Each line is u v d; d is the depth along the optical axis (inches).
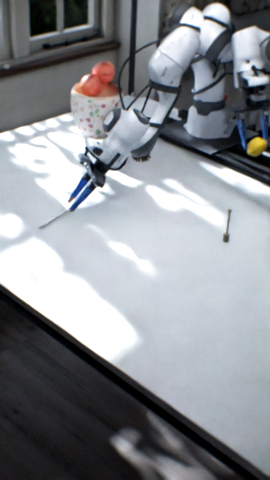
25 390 106.25
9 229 86.84
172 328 71.64
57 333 73.56
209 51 90.50
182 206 93.39
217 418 61.37
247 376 66.02
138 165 103.42
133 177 100.06
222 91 106.63
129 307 74.35
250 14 165.65
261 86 86.87
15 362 111.42
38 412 102.54
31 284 77.21
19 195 94.32
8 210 90.80
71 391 106.42
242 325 72.47
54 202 93.04
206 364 67.23
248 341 70.34
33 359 112.16
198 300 75.85
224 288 77.90
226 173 102.24
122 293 76.42
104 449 97.15
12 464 94.40
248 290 77.75
